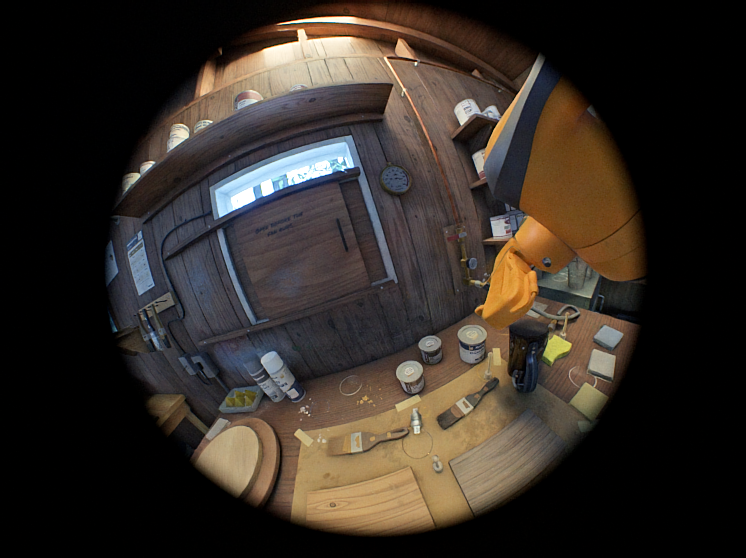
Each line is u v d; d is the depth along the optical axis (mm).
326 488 130
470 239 580
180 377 356
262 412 335
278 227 412
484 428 188
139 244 253
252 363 364
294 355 486
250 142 337
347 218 454
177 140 189
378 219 490
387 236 504
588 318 248
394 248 514
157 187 216
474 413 231
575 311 304
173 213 305
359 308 516
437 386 349
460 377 348
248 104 232
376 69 387
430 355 429
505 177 77
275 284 431
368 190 471
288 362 485
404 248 522
